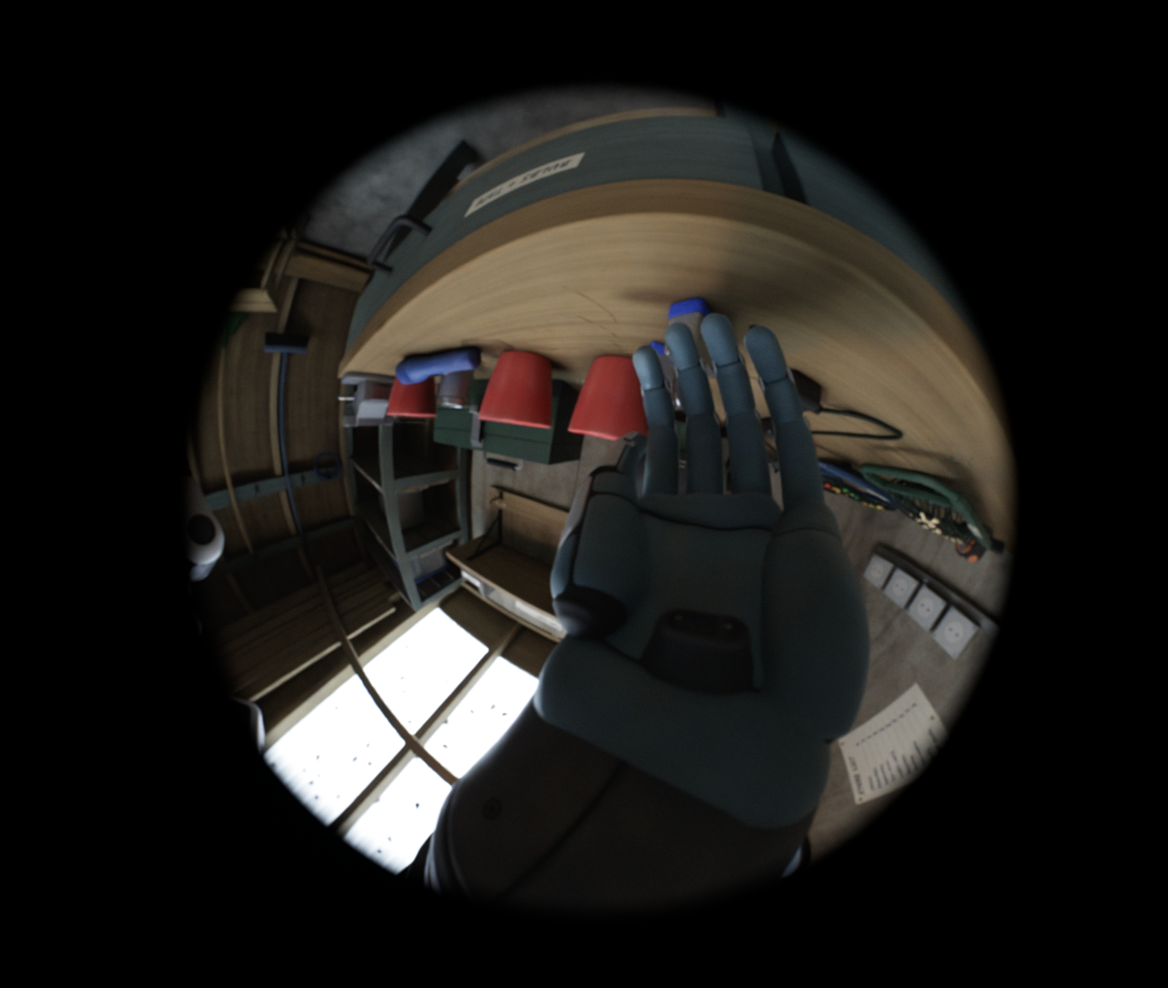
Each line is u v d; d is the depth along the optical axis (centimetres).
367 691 31.8
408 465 88.4
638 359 8.3
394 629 73.5
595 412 20.2
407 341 14.7
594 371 20.5
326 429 61.2
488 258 5.9
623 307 10.6
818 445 23.1
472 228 5.7
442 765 24.3
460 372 24.6
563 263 6.8
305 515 55.5
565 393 36.3
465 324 13.5
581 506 5.8
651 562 5.4
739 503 5.4
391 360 19.8
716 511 5.7
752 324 8.0
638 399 20.4
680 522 6.4
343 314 39.5
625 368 19.2
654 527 6.6
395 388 24.2
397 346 15.4
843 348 5.2
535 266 7.0
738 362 6.4
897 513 24.5
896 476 8.2
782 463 5.5
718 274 5.5
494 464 52.0
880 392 5.5
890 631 16.9
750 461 6.4
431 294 7.9
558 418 36.9
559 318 13.1
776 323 6.8
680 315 8.8
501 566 76.4
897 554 22.3
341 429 69.4
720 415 32.1
